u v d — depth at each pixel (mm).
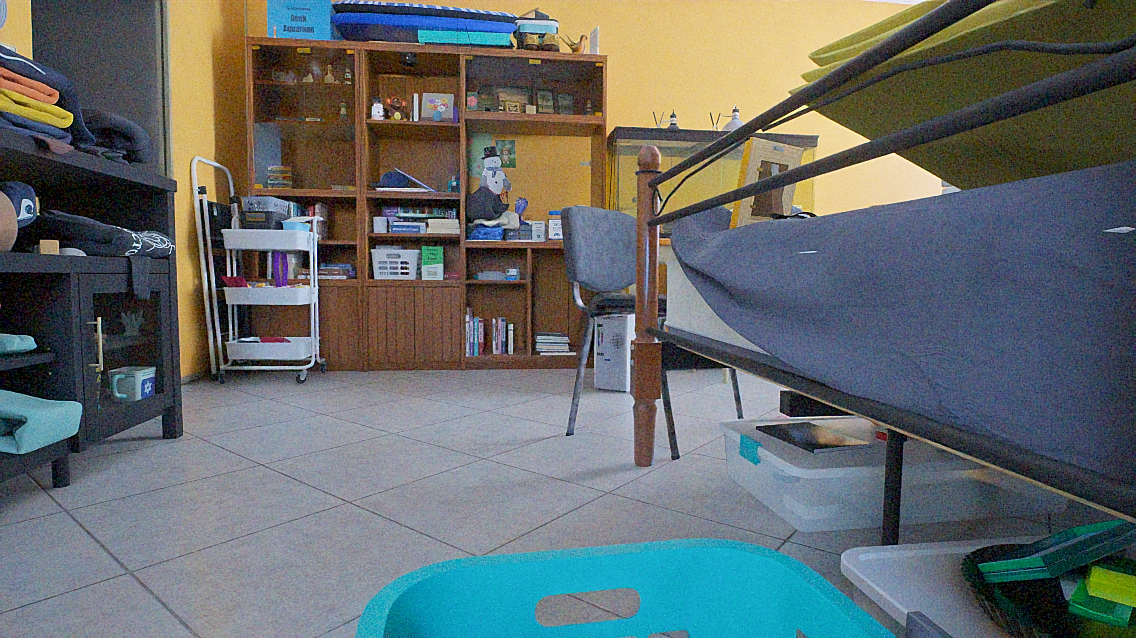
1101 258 453
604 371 2887
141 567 1106
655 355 1706
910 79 723
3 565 1101
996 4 581
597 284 2172
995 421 534
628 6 3935
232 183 3399
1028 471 476
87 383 1542
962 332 585
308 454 1825
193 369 3005
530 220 3813
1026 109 485
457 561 588
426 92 3752
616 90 3964
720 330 1246
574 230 2069
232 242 2960
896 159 4255
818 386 797
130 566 1109
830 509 1357
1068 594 740
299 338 3286
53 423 1372
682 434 2100
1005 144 796
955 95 722
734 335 1173
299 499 1459
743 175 1344
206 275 3144
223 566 1117
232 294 2975
